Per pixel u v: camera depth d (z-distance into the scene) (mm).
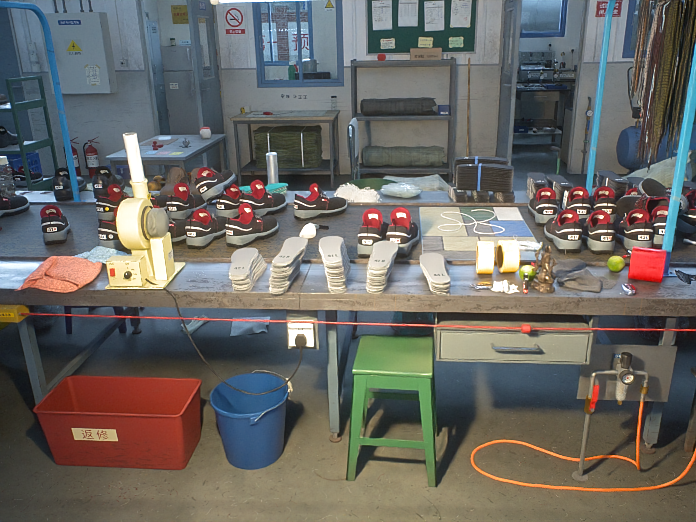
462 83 6776
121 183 3349
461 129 6948
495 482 2221
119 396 2487
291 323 2090
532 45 10189
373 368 2119
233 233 2402
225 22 6763
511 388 2806
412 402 2715
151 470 2321
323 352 3162
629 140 6333
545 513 2073
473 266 2189
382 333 3350
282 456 2383
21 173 4622
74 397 2504
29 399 2801
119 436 2269
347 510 2105
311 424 2576
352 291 1997
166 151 4587
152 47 8620
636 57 2242
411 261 2228
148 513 2110
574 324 2028
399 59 6762
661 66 2012
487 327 1957
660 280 1975
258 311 3653
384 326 3431
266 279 2111
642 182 2581
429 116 6562
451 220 2732
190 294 2029
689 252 2280
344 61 6819
